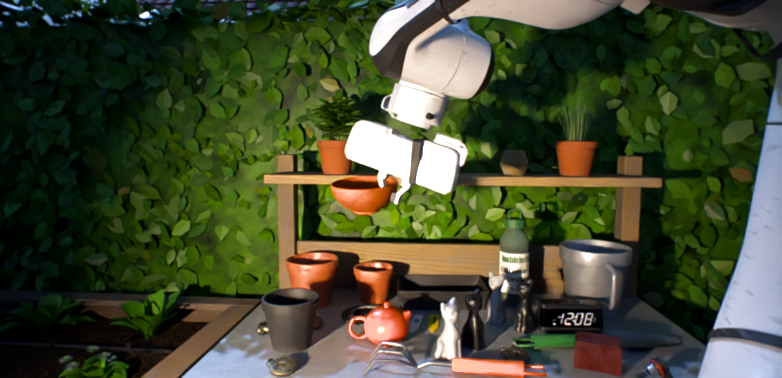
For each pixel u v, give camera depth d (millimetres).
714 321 1333
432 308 1068
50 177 1413
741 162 1291
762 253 256
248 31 1368
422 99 705
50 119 1409
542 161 1337
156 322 1134
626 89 1303
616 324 982
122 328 1217
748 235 275
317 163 1365
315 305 851
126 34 1404
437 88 640
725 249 1315
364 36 1349
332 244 1225
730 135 1265
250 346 870
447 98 730
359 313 1038
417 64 599
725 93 1283
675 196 1312
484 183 1062
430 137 1357
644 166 1315
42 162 1458
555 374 765
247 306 1228
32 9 1337
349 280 1229
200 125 1408
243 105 1393
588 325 927
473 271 1201
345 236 1399
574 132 1080
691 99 1291
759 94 1232
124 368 1006
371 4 1311
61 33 1420
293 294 917
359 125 762
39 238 1434
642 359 818
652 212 1304
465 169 1347
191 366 899
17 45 1406
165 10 1387
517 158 1091
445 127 1313
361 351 852
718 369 252
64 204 1431
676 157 1306
